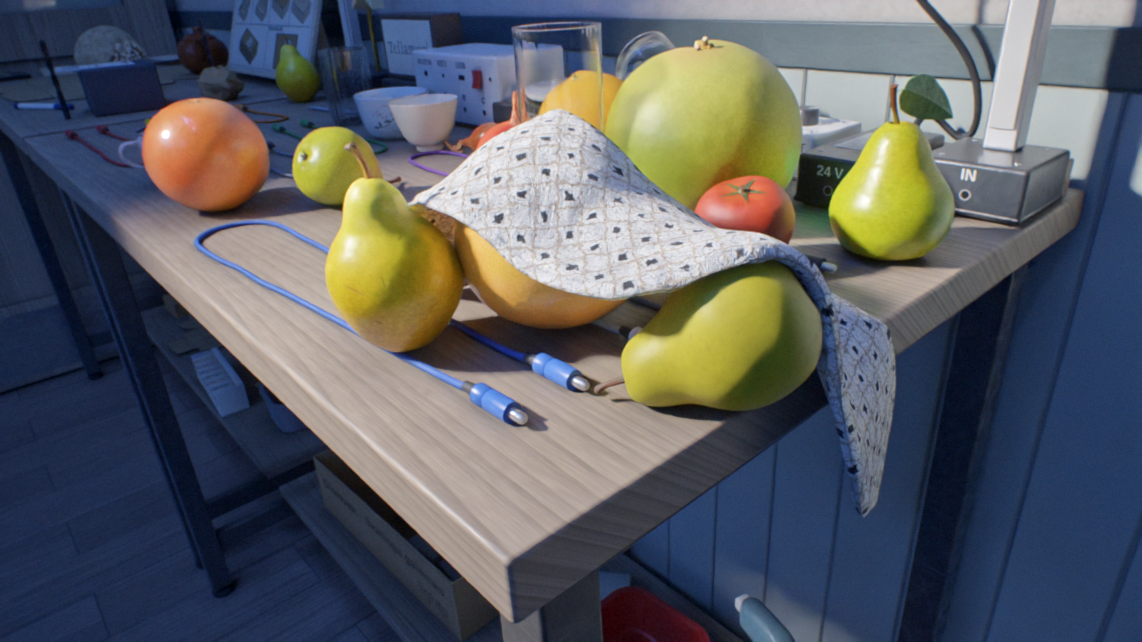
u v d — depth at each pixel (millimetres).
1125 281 608
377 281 354
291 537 1592
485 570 271
